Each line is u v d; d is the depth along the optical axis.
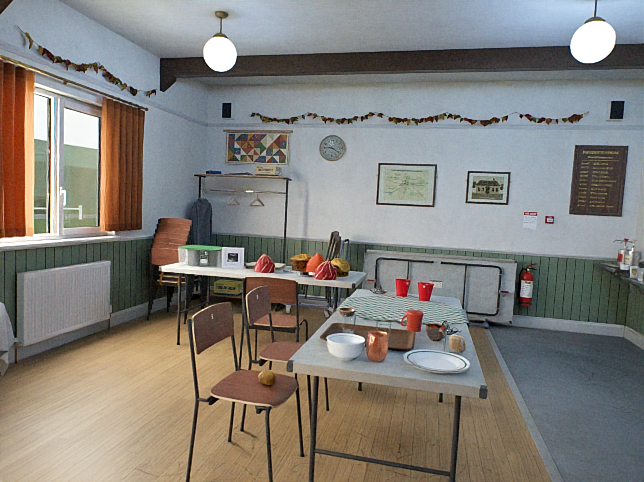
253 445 2.627
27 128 3.665
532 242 5.700
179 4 3.909
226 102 6.428
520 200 5.703
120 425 2.782
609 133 5.428
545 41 4.330
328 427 2.886
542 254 5.658
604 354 4.756
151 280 5.202
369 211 6.154
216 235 6.697
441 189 5.918
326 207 6.290
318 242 6.340
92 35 4.358
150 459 2.435
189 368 3.782
